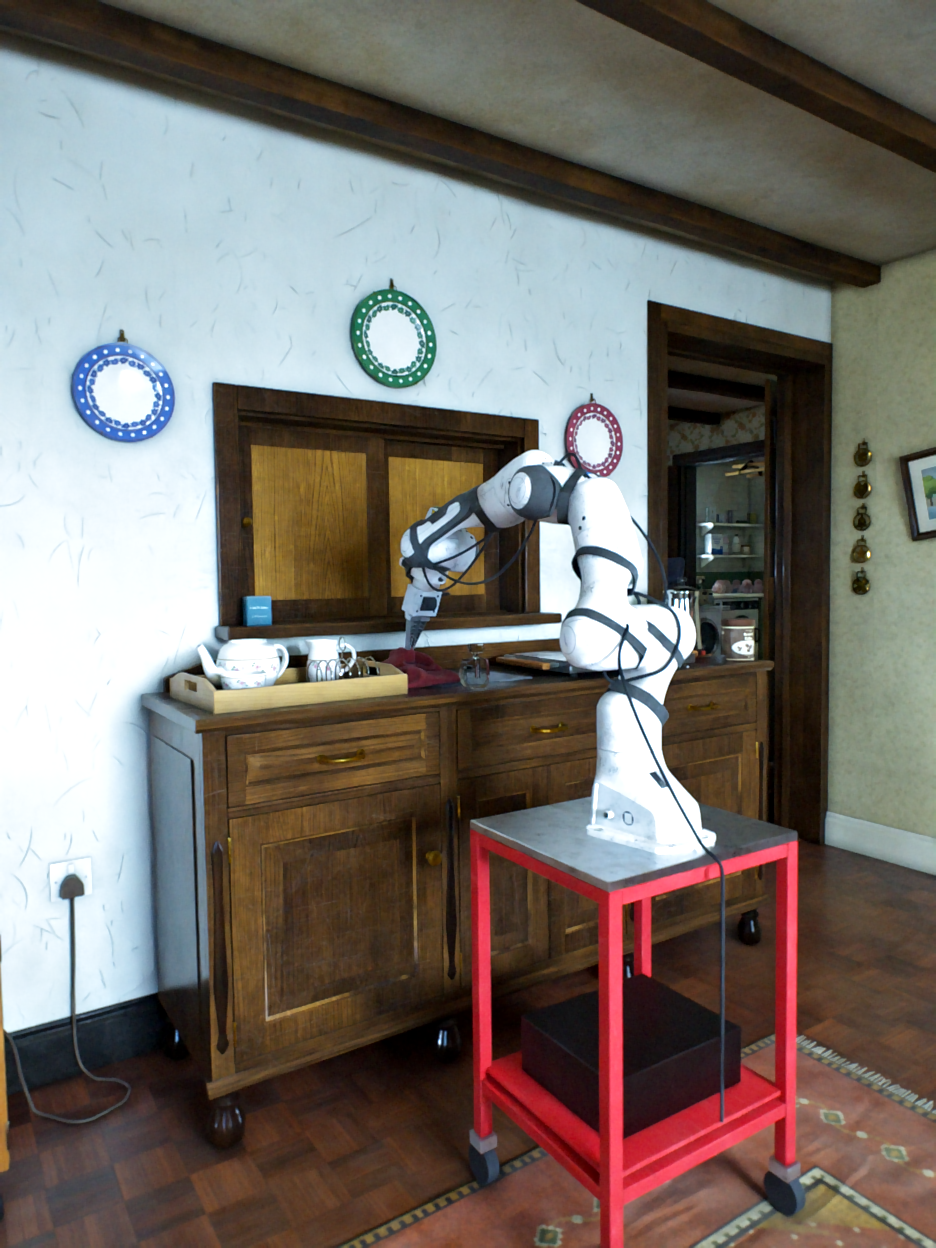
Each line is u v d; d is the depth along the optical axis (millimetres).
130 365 1913
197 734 1607
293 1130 1704
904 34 1810
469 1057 1955
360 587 2363
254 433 2176
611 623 1380
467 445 2529
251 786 1641
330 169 2171
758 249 2832
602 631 1373
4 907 1825
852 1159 1591
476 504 1721
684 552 6430
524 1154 1619
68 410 1856
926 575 3083
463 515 1740
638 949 1738
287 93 1894
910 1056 1936
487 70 1919
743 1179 1542
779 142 2257
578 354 2650
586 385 2673
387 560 2427
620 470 2767
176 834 1760
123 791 1951
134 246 1918
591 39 1813
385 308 2260
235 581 2061
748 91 2016
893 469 3171
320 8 1703
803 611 3463
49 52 1809
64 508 1860
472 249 2418
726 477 9828
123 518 1928
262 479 2196
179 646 2007
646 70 1927
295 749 1696
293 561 2252
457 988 1927
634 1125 1338
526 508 1543
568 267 2612
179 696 1816
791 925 1428
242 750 1628
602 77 1952
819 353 3314
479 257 2432
